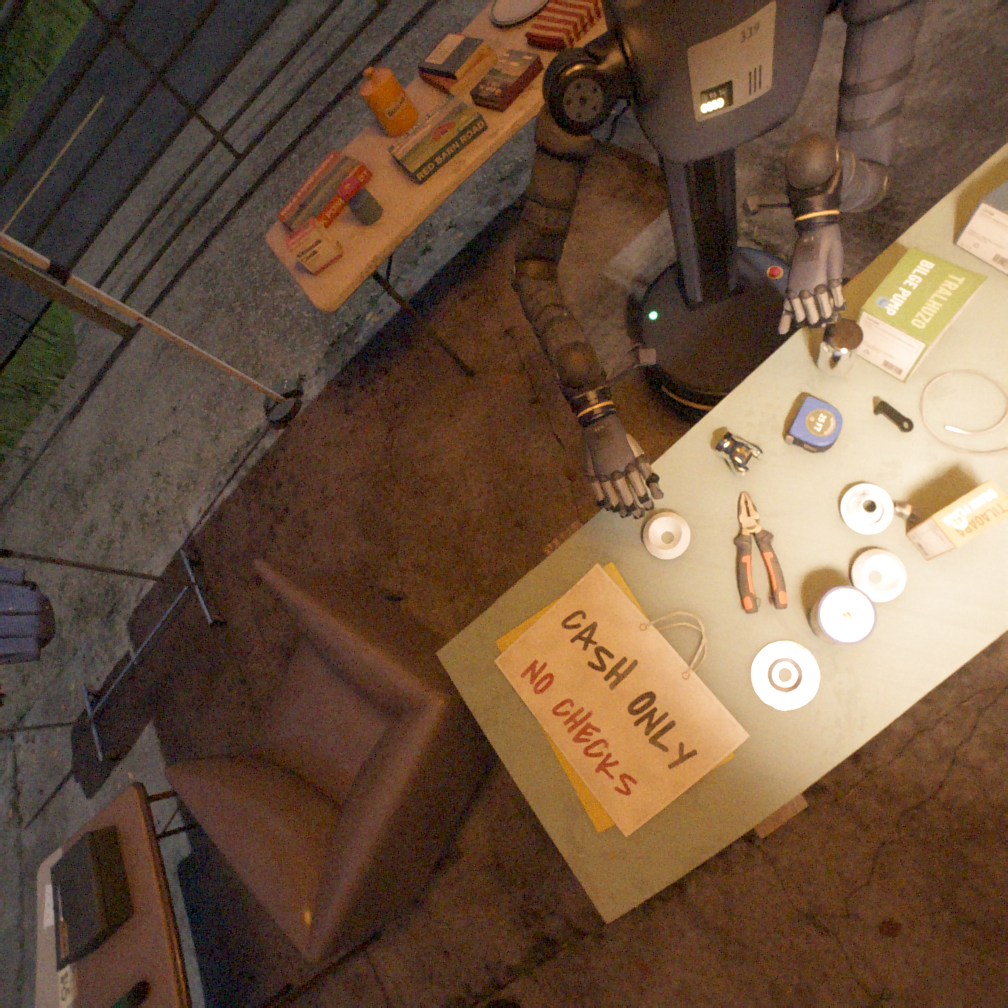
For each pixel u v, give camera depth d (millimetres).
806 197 634
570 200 838
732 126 751
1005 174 758
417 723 1025
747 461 816
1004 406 683
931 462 708
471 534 1907
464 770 1209
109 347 3664
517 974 1439
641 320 1553
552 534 1781
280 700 1483
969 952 1077
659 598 833
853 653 695
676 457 879
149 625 2578
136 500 2923
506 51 1446
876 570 708
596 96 694
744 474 791
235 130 3776
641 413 1757
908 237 796
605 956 1368
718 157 1003
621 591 850
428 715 1016
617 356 1847
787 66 686
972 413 699
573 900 1446
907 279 674
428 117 1425
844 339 698
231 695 2206
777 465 806
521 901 1505
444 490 2002
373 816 1007
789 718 709
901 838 1168
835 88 1748
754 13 618
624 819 757
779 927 1222
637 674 806
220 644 2309
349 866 999
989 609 635
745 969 1227
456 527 1940
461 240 2317
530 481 1864
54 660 2932
